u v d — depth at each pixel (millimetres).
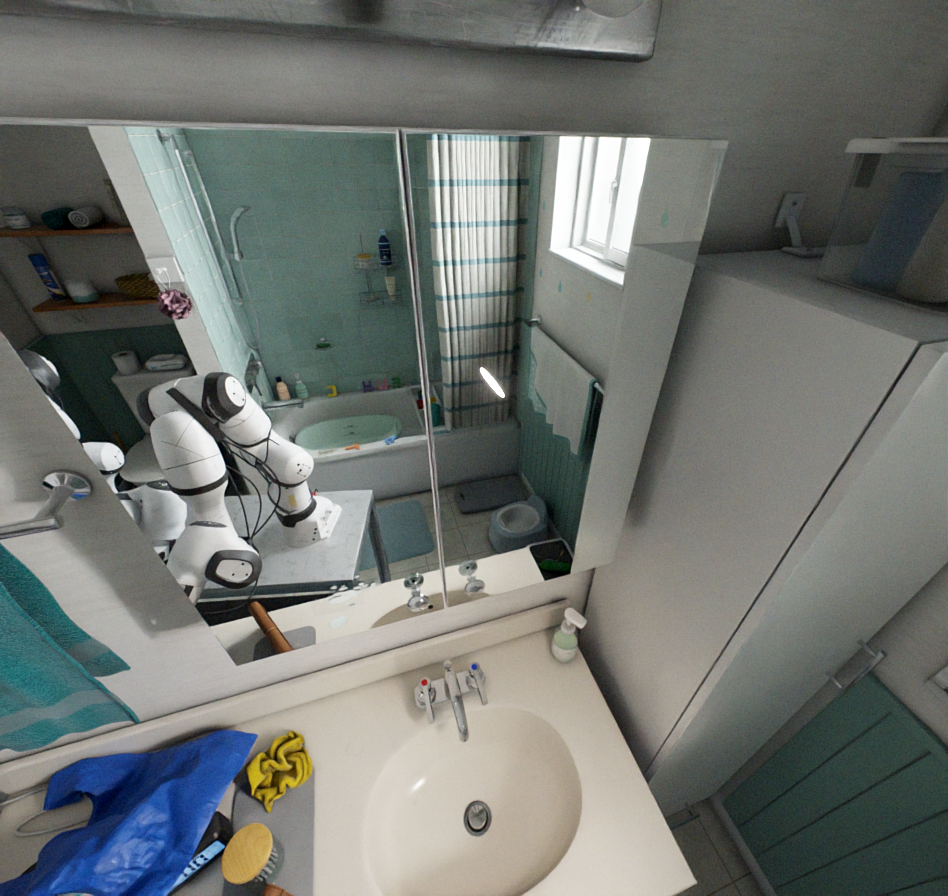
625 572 911
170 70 376
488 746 1031
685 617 740
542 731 984
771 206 643
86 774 820
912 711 830
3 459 512
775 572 547
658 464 736
